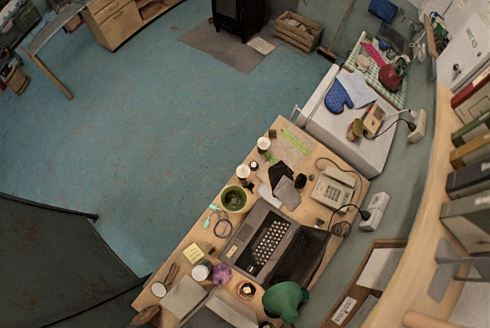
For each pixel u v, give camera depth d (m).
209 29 2.359
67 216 1.173
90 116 1.971
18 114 2.046
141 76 2.123
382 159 0.948
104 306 0.738
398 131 0.976
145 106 1.993
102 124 1.935
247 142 1.873
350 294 0.545
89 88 2.102
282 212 0.959
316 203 0.971
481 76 0.177
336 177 0.933
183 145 1.861
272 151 1.045
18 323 0.218
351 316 0.451
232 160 1.822
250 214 0.932
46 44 2.600
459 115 0.280
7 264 0.369
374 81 1.090
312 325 0.597
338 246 0.902
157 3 2.323
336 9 1.735
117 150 1.844
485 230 0.131
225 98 2.015
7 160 1.792
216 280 0.762
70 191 1.702
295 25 2.149
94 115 1.974
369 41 1.207
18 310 0.264
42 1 2.917
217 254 0.897
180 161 1.815
